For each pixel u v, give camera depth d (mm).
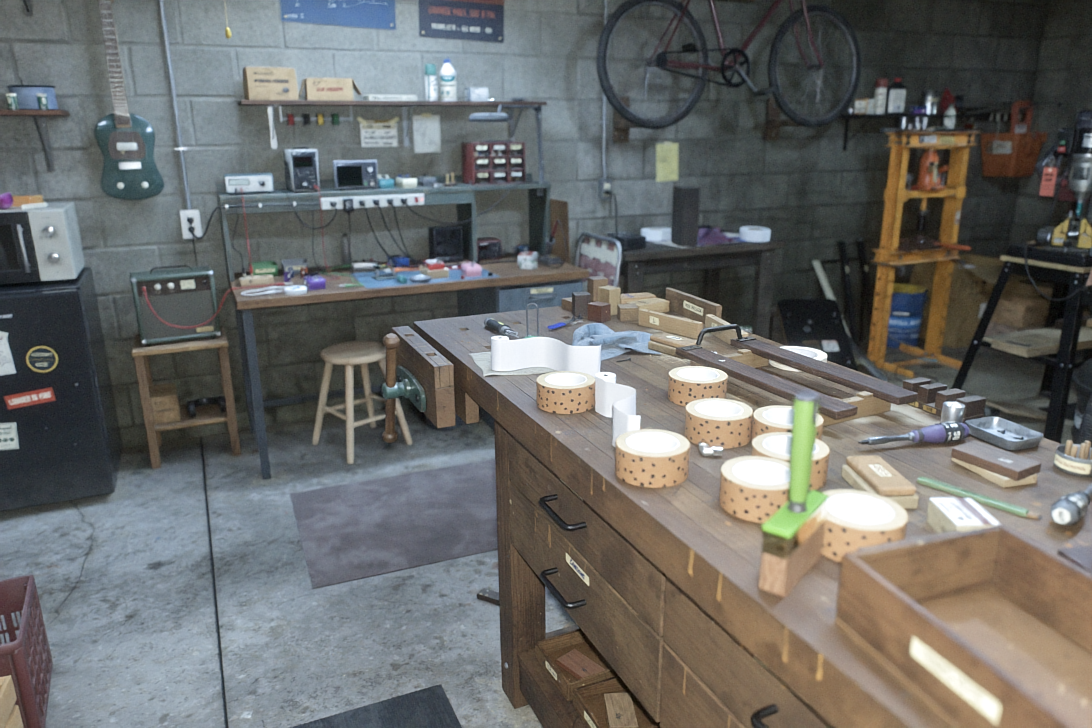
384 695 2044
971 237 5563
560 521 1441
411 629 2310
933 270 5199
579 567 1487
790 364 1635
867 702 757
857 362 4813
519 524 1765
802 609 883
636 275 3915
